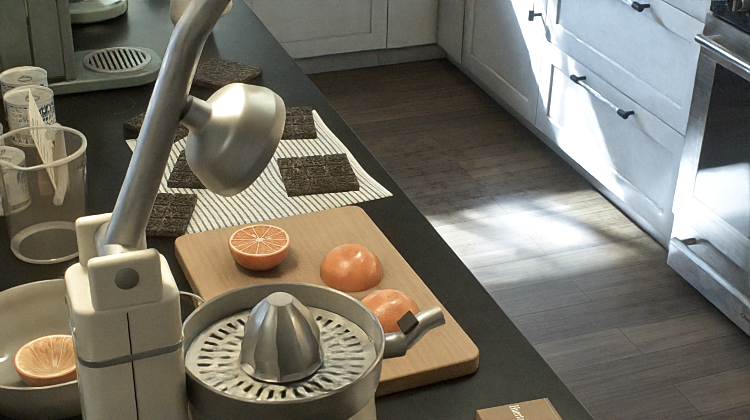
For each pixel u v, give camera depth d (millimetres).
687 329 2902
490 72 3980
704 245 2901
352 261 1298
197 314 932
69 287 816
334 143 1690
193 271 1330
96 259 775
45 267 1371
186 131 1695
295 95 1848
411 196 3500
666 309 2980
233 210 1503
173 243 1427
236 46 2037
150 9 2201
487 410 1089
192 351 916
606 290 3055
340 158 1621
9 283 1338
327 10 4176
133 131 1714
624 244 3272
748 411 2616
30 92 1583
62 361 1163
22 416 1077
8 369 1171
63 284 1210
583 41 3364
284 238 1333
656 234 3292
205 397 851
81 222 822
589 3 3301
